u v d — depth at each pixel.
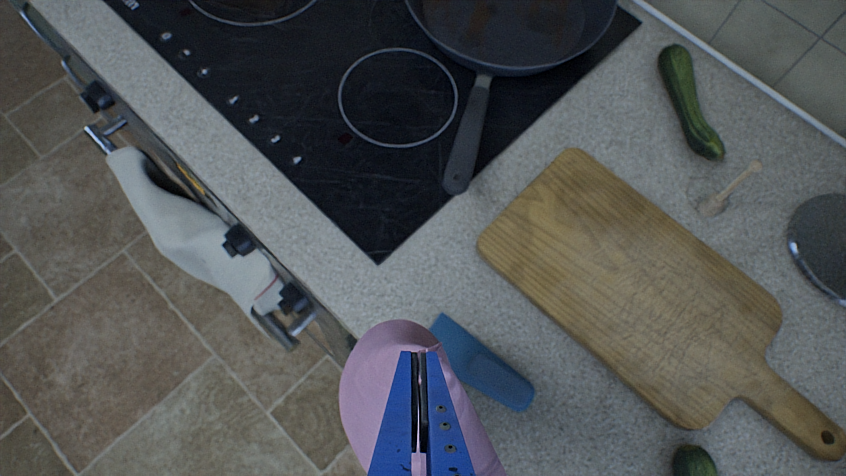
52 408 1.441
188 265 0.925
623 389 0.606
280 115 0.714
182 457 1.408
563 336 0.625
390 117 0.718
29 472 1.384
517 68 0.689
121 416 1.440
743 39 0.738
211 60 0.743
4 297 1.545
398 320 0.434
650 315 0.619
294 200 0.677
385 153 0.698
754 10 0.702
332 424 1.449
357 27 0.771
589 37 0.741
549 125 0.729
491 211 0.680
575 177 0.681
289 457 1.416
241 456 1.413
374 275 0.645
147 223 0.846
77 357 1.491
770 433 0.593
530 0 0.793
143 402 1.454
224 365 1.497
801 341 0.632
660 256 0.645
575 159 0.690
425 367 0.180
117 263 1.592
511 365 0.611
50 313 1.533
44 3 0.777
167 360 1.496
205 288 1.573
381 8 0.785
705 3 0.742
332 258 0.651
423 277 0.646
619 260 0.642
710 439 0.589
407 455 0.142
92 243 1.612
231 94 0.724
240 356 1.506
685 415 0.580
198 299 1.560
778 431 0.594
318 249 0.655
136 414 1.443
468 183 0.602
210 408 1.454
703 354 0.604
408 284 0.642
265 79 0.734
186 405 1.455
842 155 0.726
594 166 0.687
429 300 0.636
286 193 0.680
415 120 0.718
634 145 0.721
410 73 0.745
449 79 0.744
